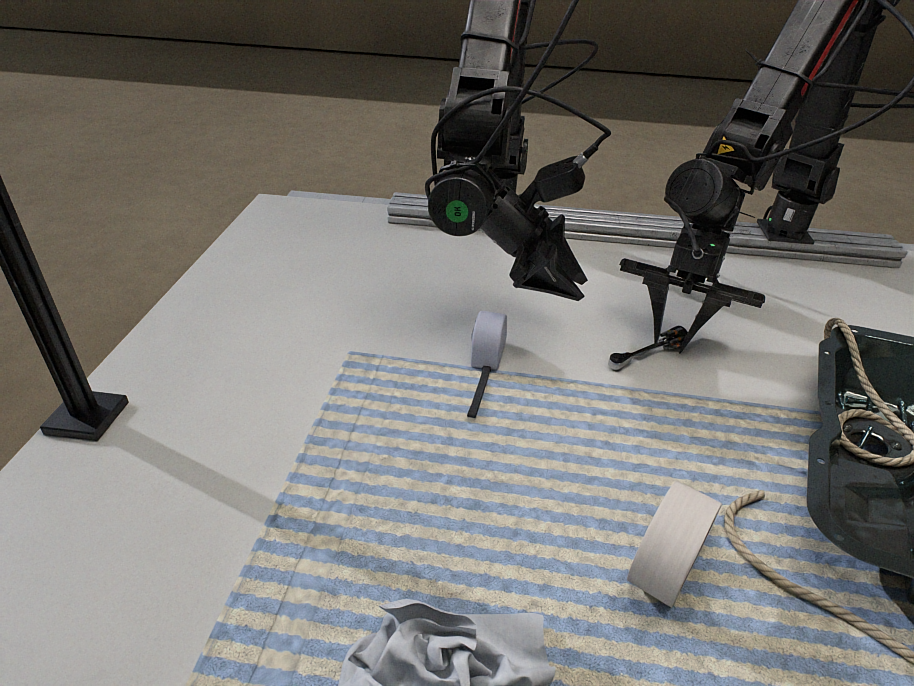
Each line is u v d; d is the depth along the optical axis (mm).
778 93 686
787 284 927
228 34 5510
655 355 774
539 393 703
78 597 491
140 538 537
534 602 499
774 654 472
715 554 541
